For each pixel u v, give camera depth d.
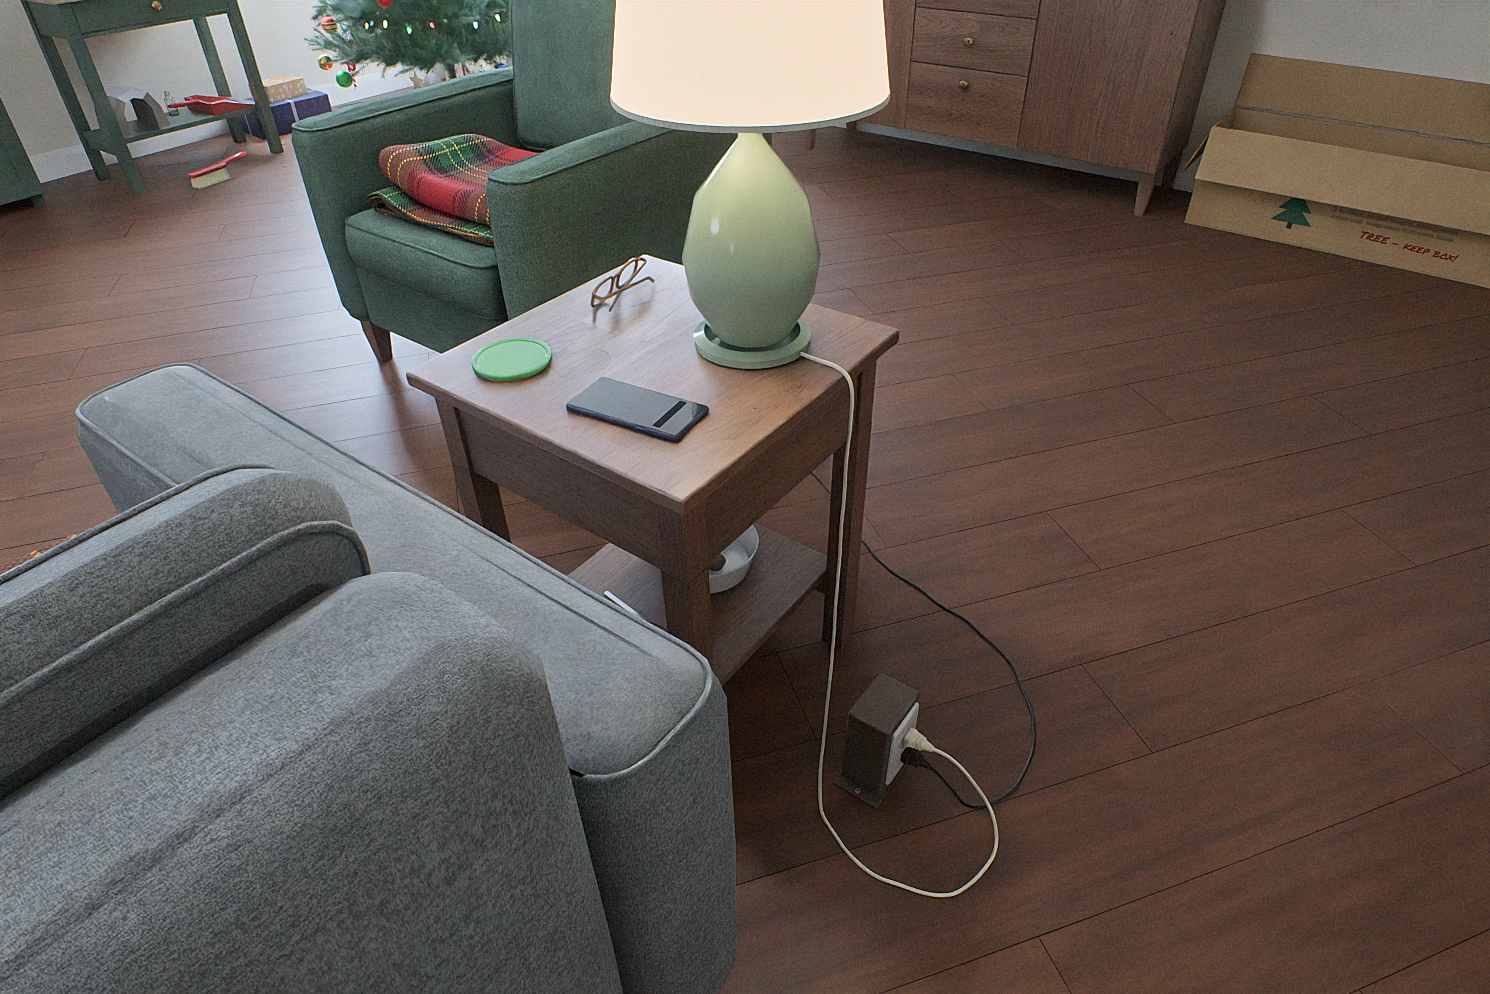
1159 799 1.236
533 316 1.191
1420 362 2.218
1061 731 1.333
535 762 0.453
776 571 1.395
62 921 0.318
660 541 0.957
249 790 0.366
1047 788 1.254
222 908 0.336
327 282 2.710
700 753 0.633
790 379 1.046
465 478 1.164
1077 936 1.084
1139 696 1.383
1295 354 2.257
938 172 3.461
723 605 1.336
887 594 1.576
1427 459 1.879
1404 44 2.675
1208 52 2.947
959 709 1.370
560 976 0.554
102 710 0.408
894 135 3.860
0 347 2.411
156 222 3.182
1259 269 2.689
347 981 0.387
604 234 1.765
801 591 1.358
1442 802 1.218
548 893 0.505
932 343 2.326
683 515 0.910
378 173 2.029
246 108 3.711
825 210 3.134
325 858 0.363
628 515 0.980
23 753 0.385
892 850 1.183
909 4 3.128
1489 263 2.542
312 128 1.897
